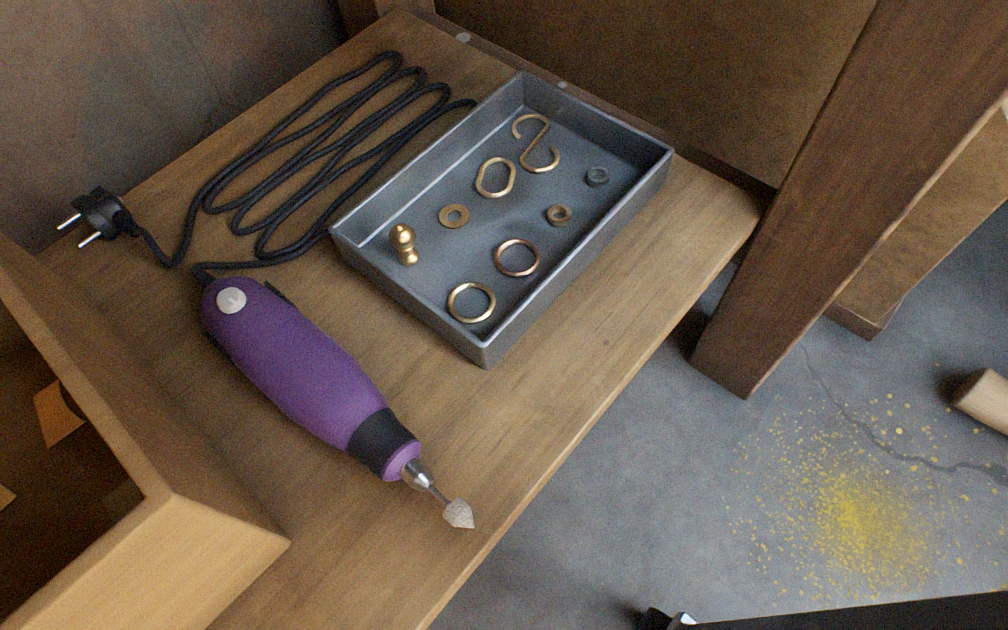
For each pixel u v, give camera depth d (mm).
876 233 353
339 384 317
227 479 311
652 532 539
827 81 454
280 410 360
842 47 429
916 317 630
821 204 365
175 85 536
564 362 365
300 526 326
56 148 490
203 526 244
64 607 207
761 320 484
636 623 504
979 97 267
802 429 578
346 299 397
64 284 372
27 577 313
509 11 634
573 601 515
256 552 294
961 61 262
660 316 377
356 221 397
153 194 454
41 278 329
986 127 403
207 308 349
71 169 508
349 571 313
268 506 332
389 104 481
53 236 529
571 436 342
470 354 360
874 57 285
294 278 408
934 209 469
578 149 448
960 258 663
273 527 310
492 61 508
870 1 397
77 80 473
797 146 512
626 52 566
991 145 408
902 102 291
